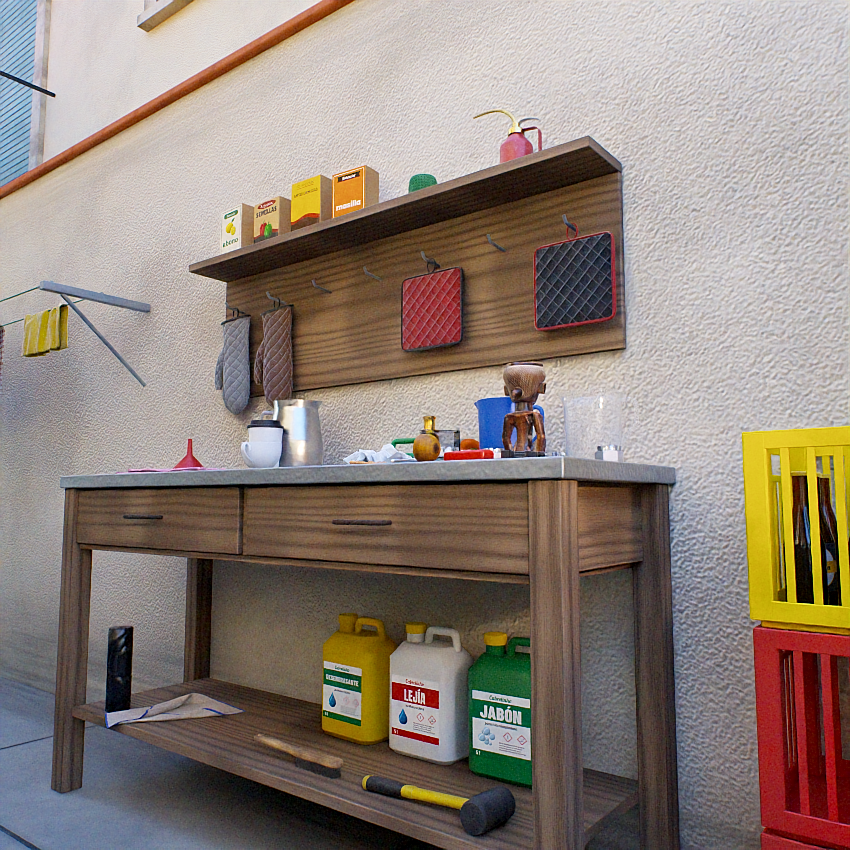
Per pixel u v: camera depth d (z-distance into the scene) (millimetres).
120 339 2944
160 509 1843
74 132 5483
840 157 1402
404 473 1348
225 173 2600
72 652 2061
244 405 2342
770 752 1103
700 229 1555
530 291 1773
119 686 1997
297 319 2276
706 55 1576
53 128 5701
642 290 1623
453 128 1985
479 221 1881
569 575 1169
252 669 2311
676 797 1463
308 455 1987
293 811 1903
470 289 1882
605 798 1422
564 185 1734
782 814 1087
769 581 1127
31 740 2464
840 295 1384
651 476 1435
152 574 2683
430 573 1332
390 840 1741
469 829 1263
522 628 1740
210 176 2654
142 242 2900
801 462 1356
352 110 2230
